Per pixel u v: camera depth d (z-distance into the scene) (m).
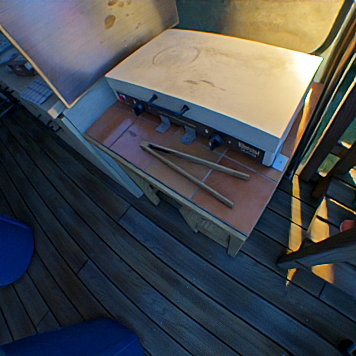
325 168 1.643
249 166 0.466
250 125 0.366
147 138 0.567
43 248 1.258
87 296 1.056
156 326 0.925
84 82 0.558
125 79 0.523
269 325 0.832
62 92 0.517
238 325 0.862
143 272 1.075
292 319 0.822
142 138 0.571
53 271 1.165
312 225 0.729
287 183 1.153
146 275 1.064
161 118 0.567
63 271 1.154
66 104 0.548
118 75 0.543
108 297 1.036
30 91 0.615
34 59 0.413
